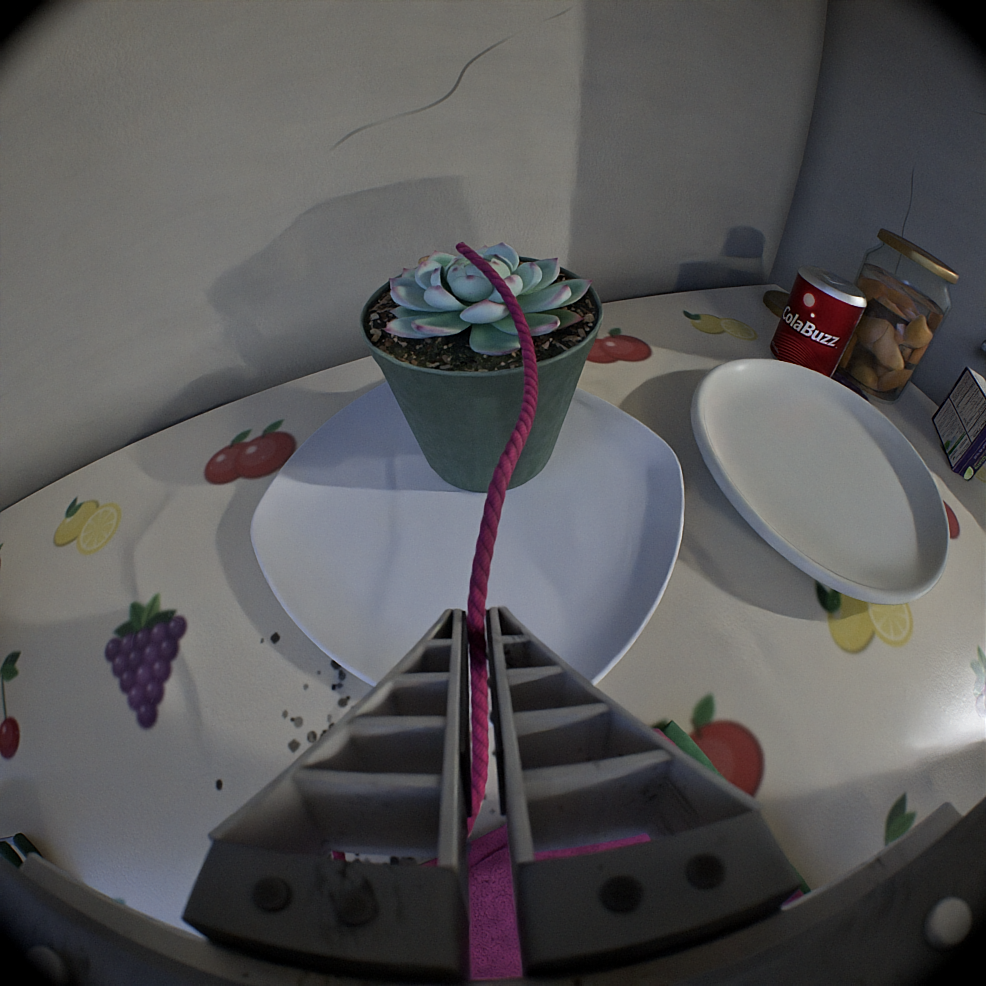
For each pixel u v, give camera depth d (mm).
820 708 144
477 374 141
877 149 247
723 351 330
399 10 154
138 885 89
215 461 249
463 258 164
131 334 230
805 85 260
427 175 254
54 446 242
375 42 167
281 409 281
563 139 266
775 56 229
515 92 225
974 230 191
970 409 220
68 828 94
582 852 110
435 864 80
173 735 139
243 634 174
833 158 305
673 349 327
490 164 264
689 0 179
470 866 111
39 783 103
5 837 70
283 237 243
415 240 289
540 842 53
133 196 169
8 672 137
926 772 108
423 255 301
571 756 64
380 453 242
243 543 208
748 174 343
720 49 221
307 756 51
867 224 312
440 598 184
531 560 196
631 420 245
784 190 374
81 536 207
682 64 231
